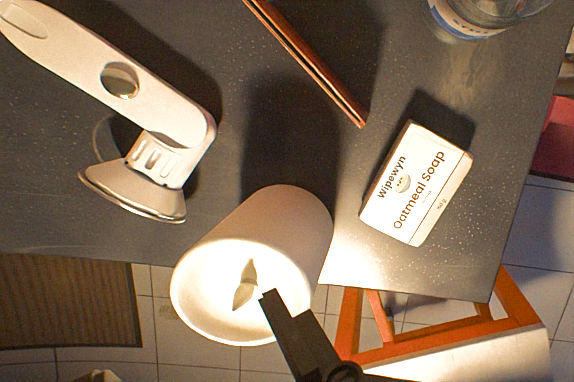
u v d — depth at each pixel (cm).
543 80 31.1
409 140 29.2
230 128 31.5
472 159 30.0
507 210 35.3
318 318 144.0
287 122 31.5
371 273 37.2
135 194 27.3
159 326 142.2
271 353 149.1
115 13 28.5
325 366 11.5
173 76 30.0
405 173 30.2
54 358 144.9
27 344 141.4
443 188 30.8
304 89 30.6
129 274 133.4
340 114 31.4
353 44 29.6
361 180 33.6
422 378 64.0
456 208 35.0
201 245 22.2
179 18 28.6
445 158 29.8
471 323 122.9
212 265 24.0
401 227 31.9
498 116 32.1
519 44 30.1
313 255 26.2
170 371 150.1
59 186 32.9
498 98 31.5
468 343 62.2
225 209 34.1
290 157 32.6
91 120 31.0
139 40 29.1
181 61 29.6
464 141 32.7
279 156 32.5
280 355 149.6
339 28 29.1
